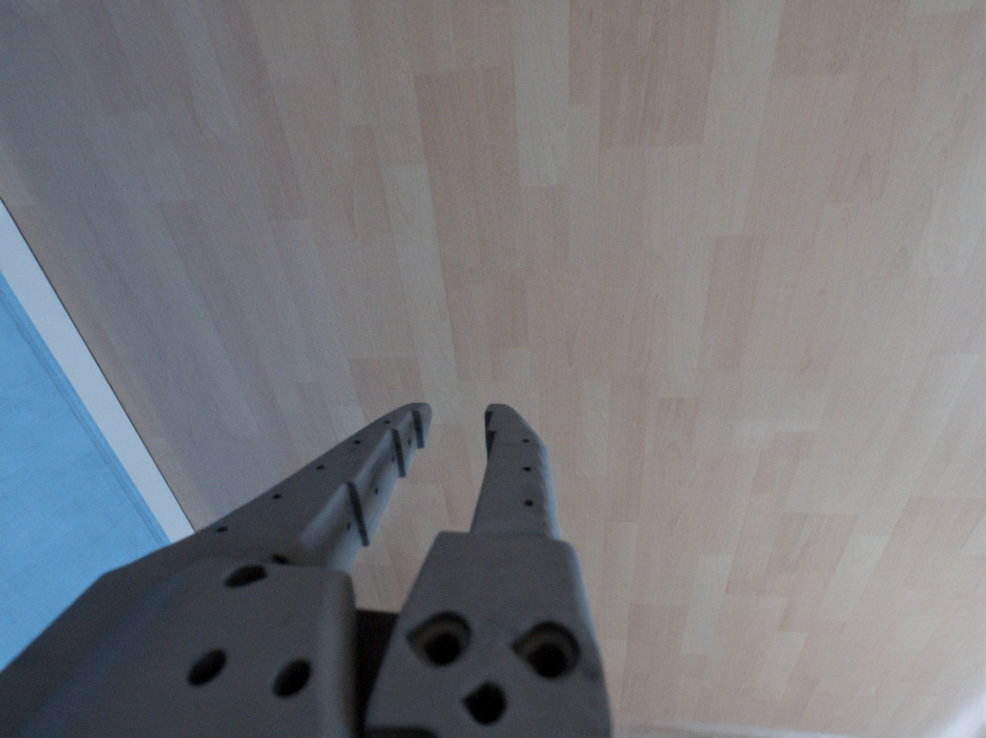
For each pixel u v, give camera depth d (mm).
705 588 338
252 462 331
